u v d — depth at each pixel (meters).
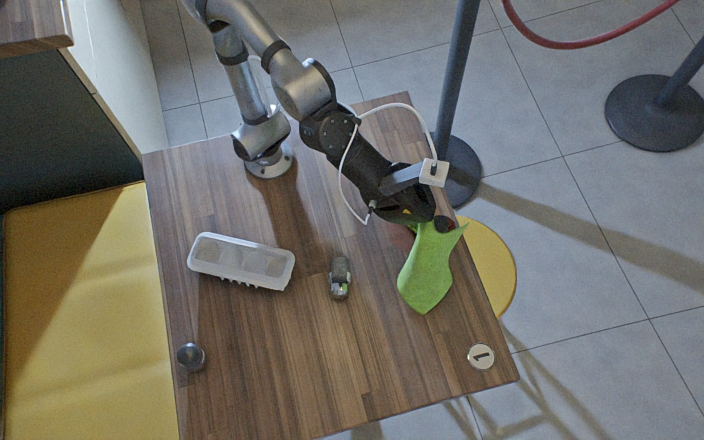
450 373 1.136
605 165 2.147
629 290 1.957
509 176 2.143
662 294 1.949
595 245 2.024
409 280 1.141
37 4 1.306
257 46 0.870
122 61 1.790
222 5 0.875
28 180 1.676
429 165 0.879
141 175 1.783
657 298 1.944
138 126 1.748
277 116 1.232
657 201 2.083
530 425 1.797
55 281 1.546
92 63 1.471
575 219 2.065
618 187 2.110
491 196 2.112
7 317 1.524
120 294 1.529
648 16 1.691
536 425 1.796
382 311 1.190
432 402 1.117
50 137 1.546
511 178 2.139
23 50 1.285
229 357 1.163
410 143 1.352
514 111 2.256
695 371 1.852
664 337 1.894
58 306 1.524
